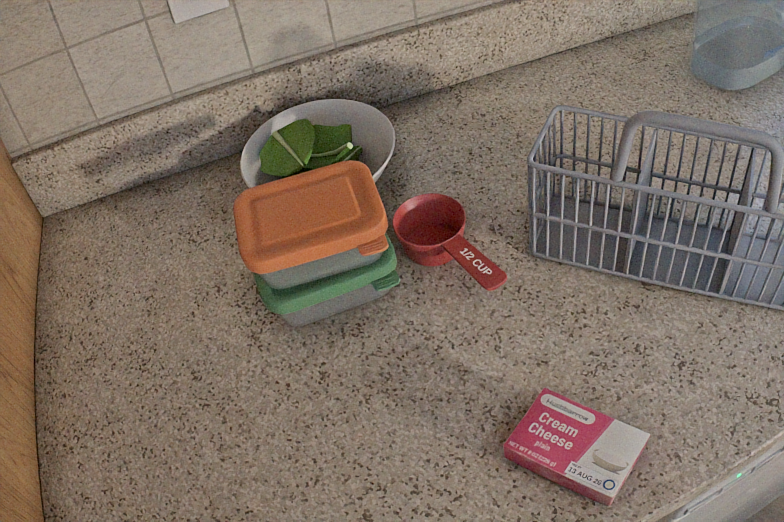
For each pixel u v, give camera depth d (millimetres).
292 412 527
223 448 494
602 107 843
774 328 553
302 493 461
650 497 439
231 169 798
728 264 560
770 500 990
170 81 740
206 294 639
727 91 850
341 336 594
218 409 527
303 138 745
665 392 518
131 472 464
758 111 811
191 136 778
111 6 657
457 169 771
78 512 419
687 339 559
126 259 680
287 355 578
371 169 752
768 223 659
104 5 652
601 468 441
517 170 762
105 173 749
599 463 445
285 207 583
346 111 807
